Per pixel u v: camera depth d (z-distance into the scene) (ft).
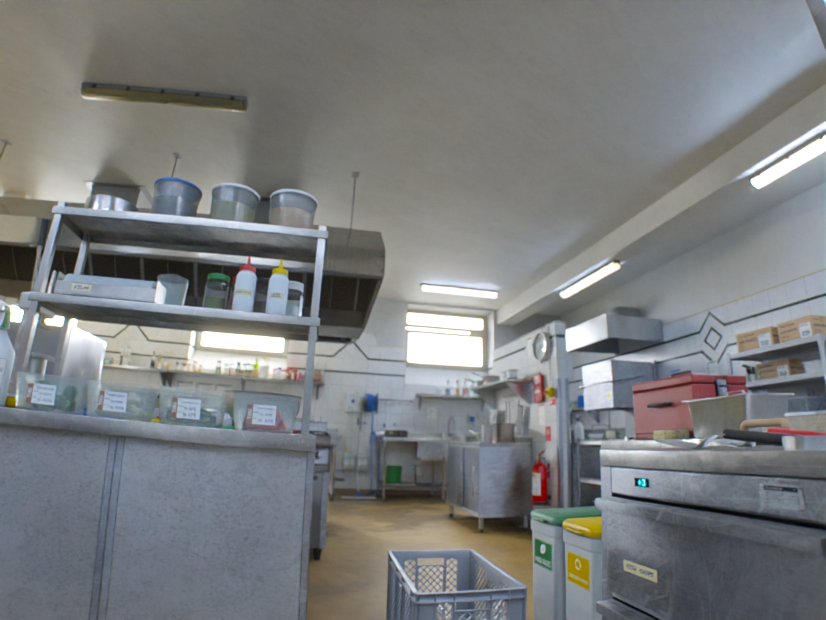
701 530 2.437
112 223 4.963
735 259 15.101
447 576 9.133
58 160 12.444
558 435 13.424
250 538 3.411
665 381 6.395
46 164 12.628
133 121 10.859
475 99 10.093
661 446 5.624
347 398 23.224
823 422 3.482
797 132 9.086
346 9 7.817
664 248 17.300
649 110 9.931
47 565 3.023
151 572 3.179
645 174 12.501
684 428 5.907
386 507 18.640
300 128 11.306
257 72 9.380
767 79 8.559
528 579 8.887
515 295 23.907
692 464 2.662
